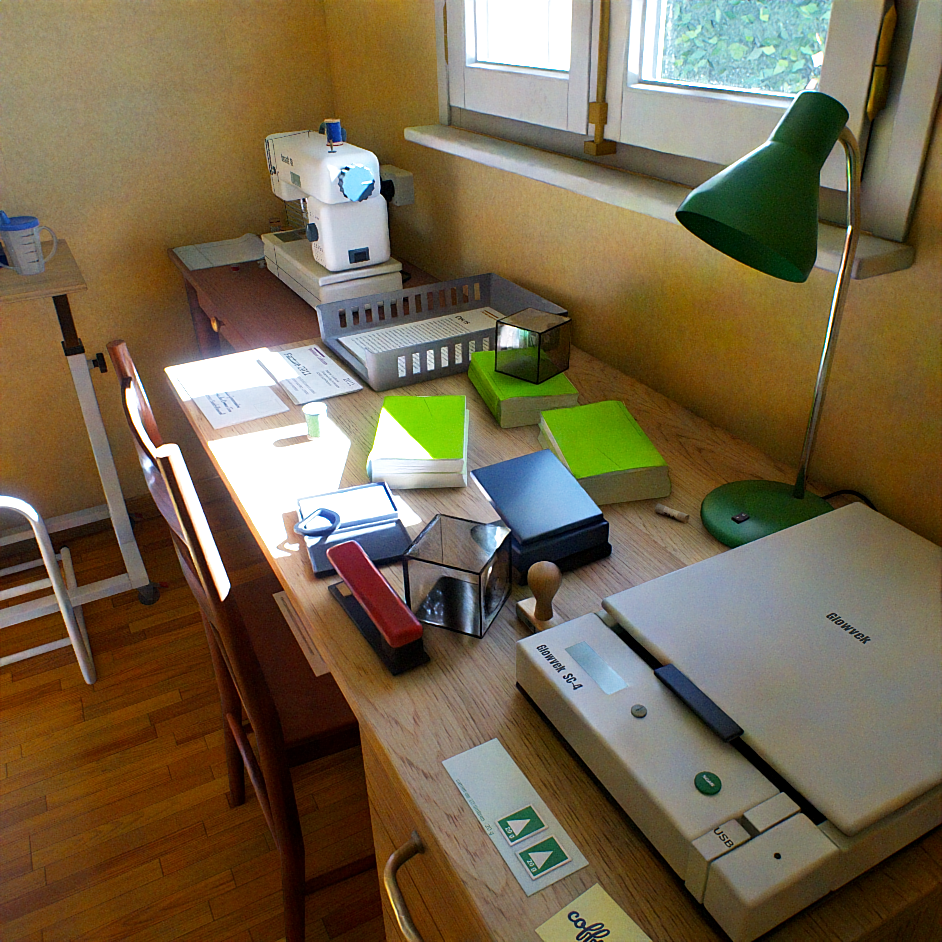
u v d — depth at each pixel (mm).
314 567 885
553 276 1462
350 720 1112
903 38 812
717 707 619
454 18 1498
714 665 657
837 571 755
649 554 902
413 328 1485
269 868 1441
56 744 1692
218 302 1731
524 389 1172
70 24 1836
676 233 1161
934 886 569
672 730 618
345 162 1507
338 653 782
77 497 2294
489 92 1459
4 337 2040
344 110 2114
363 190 1517
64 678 1855
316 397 1256
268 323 1614
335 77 2110
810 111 703
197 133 2046
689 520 956
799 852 530
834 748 584
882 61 816
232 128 2078
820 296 974
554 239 1430
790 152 704
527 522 862
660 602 725
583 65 1216
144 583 2018
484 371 1230
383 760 691
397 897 689
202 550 899
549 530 857
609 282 1324
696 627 696
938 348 861
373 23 1838
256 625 1282
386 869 712
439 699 728
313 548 924
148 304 2164
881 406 939
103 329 2139
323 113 2164
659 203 1058
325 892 1400
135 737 1702
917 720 603
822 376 874
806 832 542
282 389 1299
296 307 1690
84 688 1826
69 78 1877
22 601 2095
